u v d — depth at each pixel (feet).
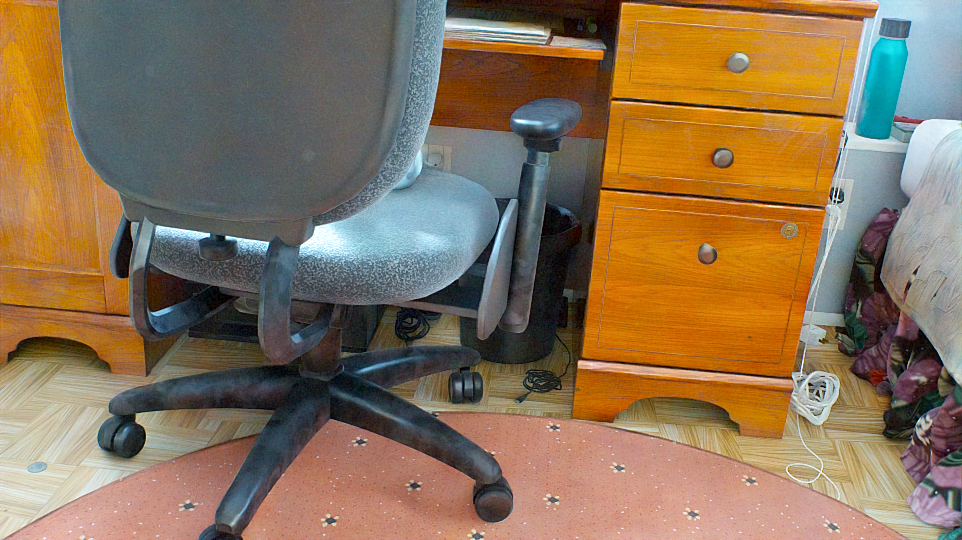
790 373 5.239
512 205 4.350
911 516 4.756
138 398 4.725
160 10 3.287
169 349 5.937
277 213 3.372
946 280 5.136
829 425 5.567
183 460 4.781
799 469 5.101
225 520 3.919
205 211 3.420
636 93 4.744
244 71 3.270
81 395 5.347
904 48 6.279
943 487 4.733
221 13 3.225
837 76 4.626
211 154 3.376
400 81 3.270
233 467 4.753
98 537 4.182
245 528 4.311
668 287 5.113
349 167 3.336
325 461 4.855
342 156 3.326
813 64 4.618
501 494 4.405
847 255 6.805
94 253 5.361
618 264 5.089
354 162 3.332
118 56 3.416
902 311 5.571
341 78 3.257
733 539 4.460
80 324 5.488
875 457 5.263
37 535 4.167
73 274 5.394
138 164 3.481
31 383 5.434
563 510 4.593
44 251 5.383
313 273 3.816
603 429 5.326
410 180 4.605
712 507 4.691
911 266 5.581
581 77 6.201
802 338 6.642
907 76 6.843
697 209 4.939
